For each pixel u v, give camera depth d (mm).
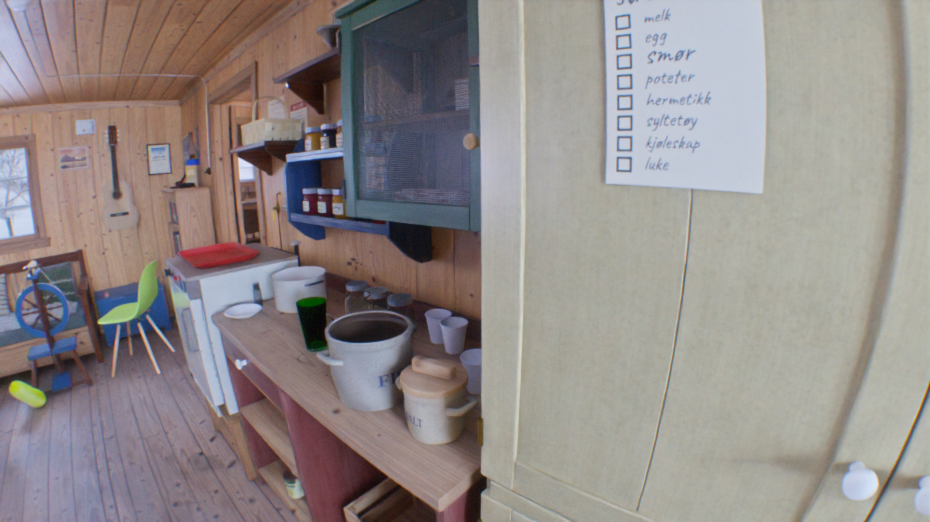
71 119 2566
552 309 459
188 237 2735
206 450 1725
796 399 292
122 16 1337
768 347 307
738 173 302
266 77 1889
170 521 1242
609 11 346
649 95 341
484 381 542
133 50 1787
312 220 1422
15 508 1013
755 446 321
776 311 299
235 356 1287
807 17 236
